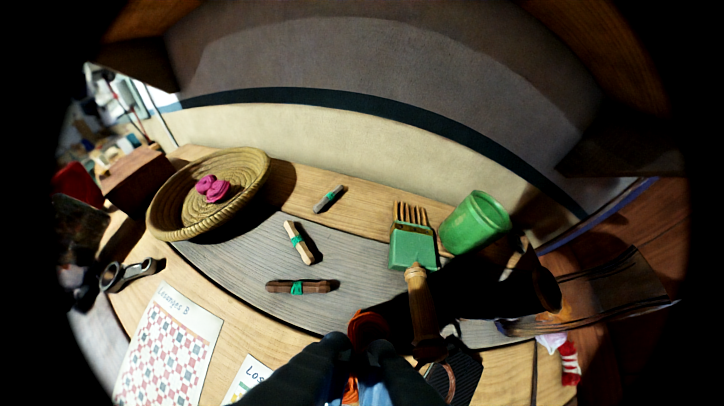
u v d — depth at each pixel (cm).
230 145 31.6
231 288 11.9
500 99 14.1
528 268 22.3
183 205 15.5
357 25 11.2
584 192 16.8
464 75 13.6
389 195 29.1
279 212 21.0
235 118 24.5
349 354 7.1
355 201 26.1
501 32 7.5
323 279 16.0
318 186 26.9
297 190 25.1
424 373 10.0
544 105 11.4
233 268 13.5
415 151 25.3
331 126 24.6
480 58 11.1
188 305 8.3
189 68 12.7
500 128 17.2
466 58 11.8
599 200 15.4
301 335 11.2
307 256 16.0
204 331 7.6
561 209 23.0
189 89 16.9
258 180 18.9
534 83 10.1
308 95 20.2
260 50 13.5
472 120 18.1
